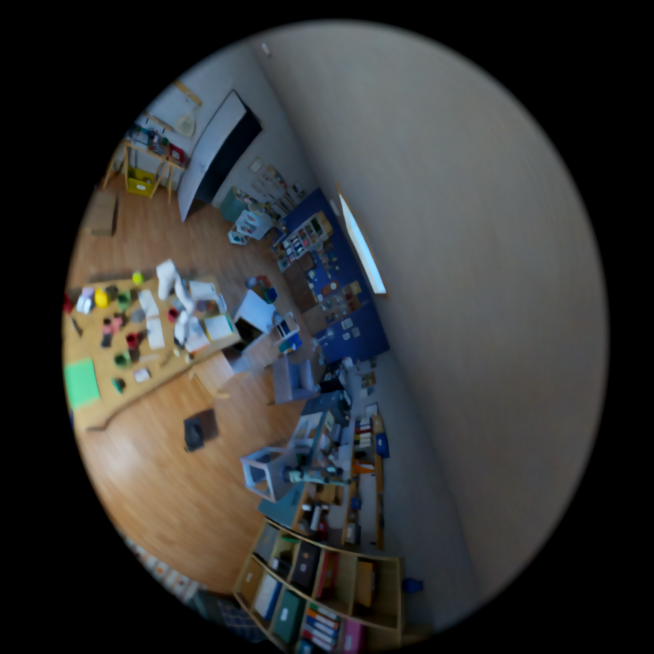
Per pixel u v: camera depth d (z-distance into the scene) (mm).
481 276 206
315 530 856
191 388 1035
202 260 1520
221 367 1195
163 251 890
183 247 1192
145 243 635
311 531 824
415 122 122
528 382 122
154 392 641
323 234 3659
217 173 1931
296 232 3607
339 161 680
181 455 670
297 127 983
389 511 931
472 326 298
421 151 170
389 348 4322
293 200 3154
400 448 1544
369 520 933
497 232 122
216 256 1813
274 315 2964
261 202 2645
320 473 1443
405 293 860
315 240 3693
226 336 1143
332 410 2387
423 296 595
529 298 101
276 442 1851
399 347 2094
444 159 137
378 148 288
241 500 955
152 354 468
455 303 354
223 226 2066
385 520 866
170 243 984
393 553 557
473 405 364
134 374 323
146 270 684
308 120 572
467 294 280
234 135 1357
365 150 357
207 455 908
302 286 3976
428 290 519
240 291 2236
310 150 1254
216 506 698
